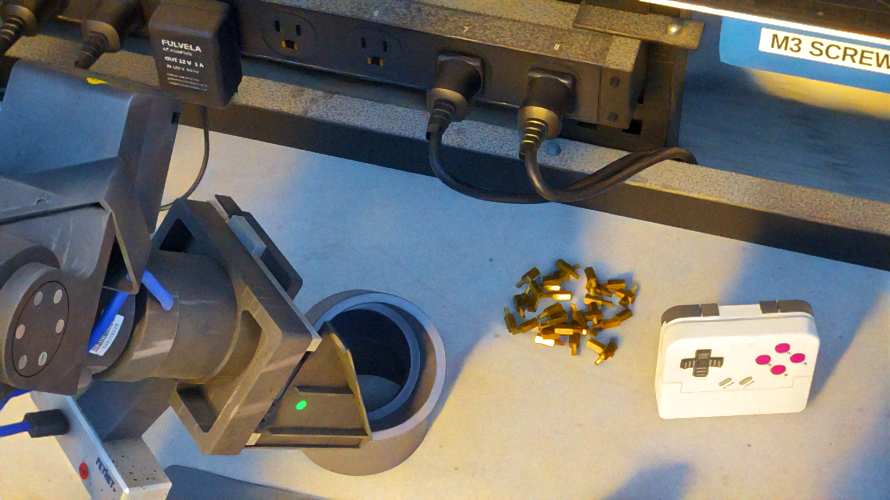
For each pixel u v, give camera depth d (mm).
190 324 745
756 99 1166
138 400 779
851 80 769
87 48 984
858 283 1009
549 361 975
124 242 679
